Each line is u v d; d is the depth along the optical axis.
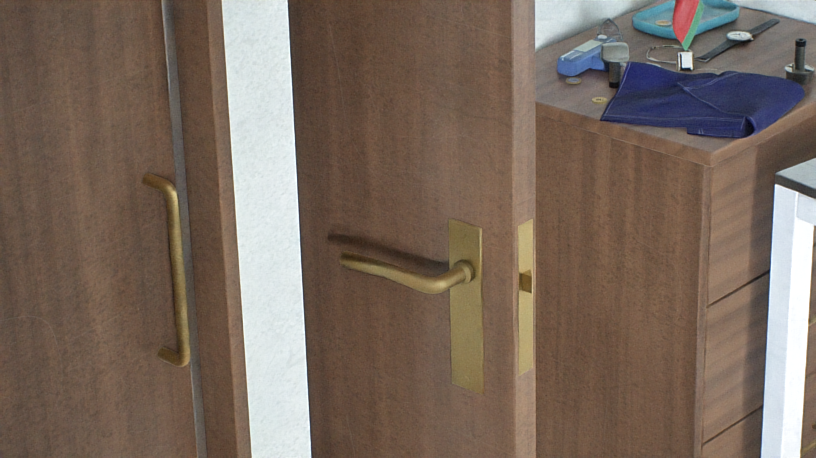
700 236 2.956
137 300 1.995
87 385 1.977
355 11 2.054
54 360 1.937
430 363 2.154
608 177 3.037
